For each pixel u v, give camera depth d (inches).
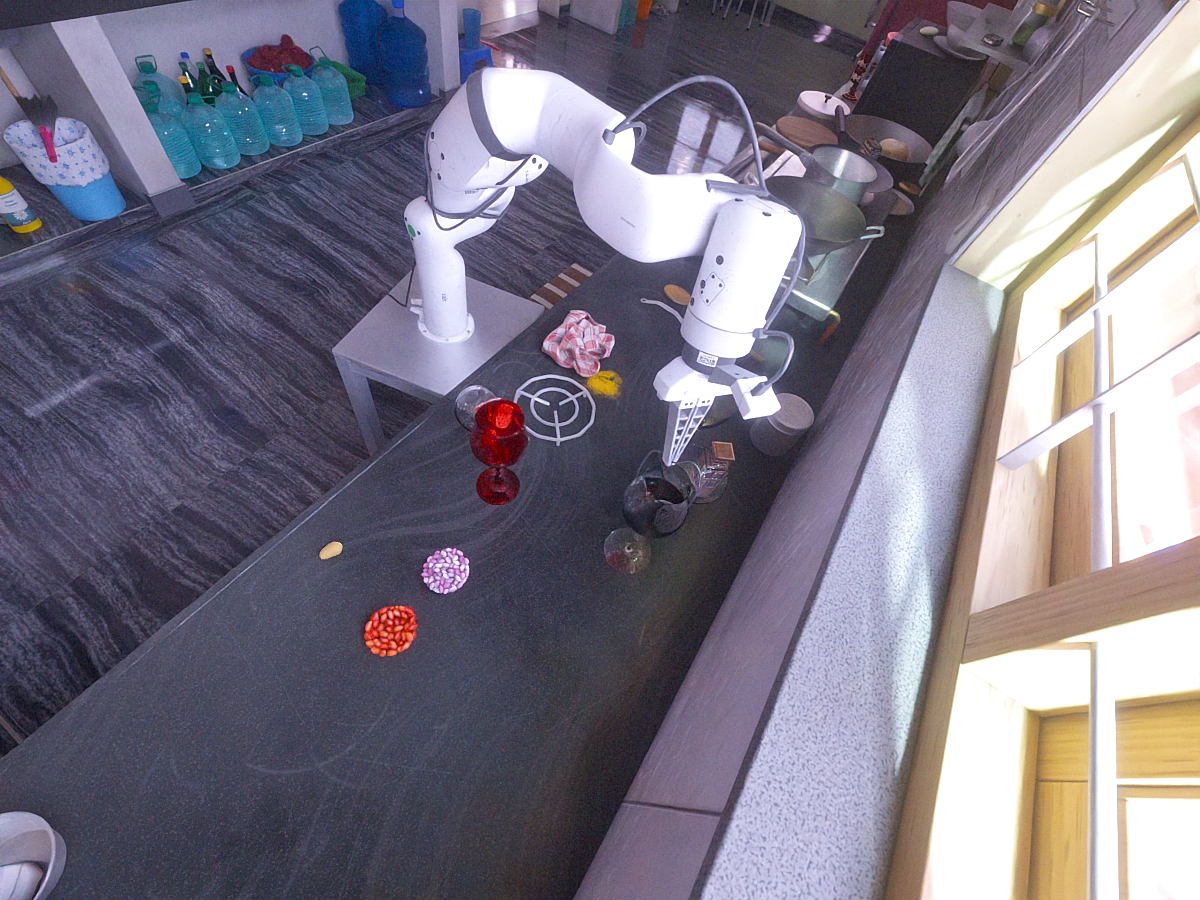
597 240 105.79
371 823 22.85
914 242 52.43
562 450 35.94
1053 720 14.66
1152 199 23.70
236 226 90.11
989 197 30.30
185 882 20.84
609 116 20.43
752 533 34.68
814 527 23.01
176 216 89.00
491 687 26.74
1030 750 14.38
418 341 44.30
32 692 48.80
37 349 69.73
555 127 21.61
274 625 26.69
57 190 77.64
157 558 57.33
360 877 21.79
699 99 156.29
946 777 13.61
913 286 37.27
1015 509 19.42
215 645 25.74
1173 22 21.43
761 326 20.70
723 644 25.19
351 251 91.40
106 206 81.99
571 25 173.93
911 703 15.75
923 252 42.77
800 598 19.04
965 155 34.70
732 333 18.84
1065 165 25.97
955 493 20.94
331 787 23.33
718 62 177.38
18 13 62.58
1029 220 28.14
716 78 17.06
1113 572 12.56
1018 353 25.29
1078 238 26.44
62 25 66.89
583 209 19.57
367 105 117.38
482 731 25.55
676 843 15.84
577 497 34.00
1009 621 14.73
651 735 26.71
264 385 72.52
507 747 25.35
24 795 21.50
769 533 31.09
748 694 17.96
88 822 21.36
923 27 78.81
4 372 67.00
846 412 31.88
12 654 50.21
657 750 24.57
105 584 55.01
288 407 71.14
